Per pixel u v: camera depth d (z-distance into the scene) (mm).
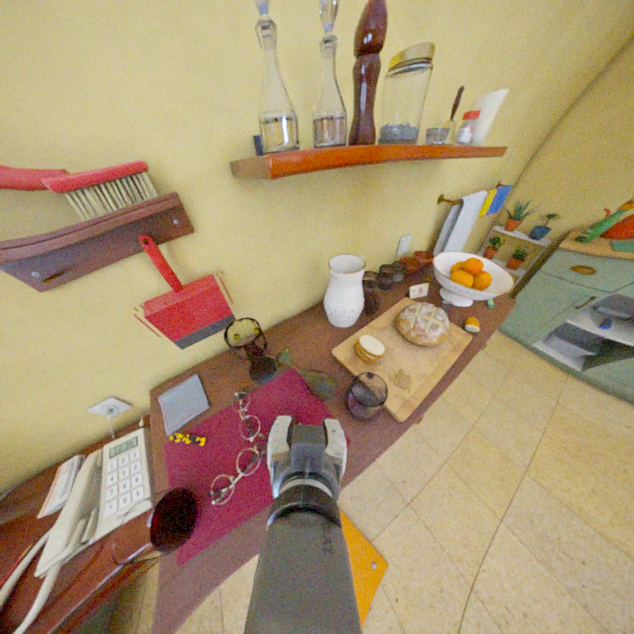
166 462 363
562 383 1099
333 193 466
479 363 1306
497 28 407
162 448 386
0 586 325
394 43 308
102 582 306
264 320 613
